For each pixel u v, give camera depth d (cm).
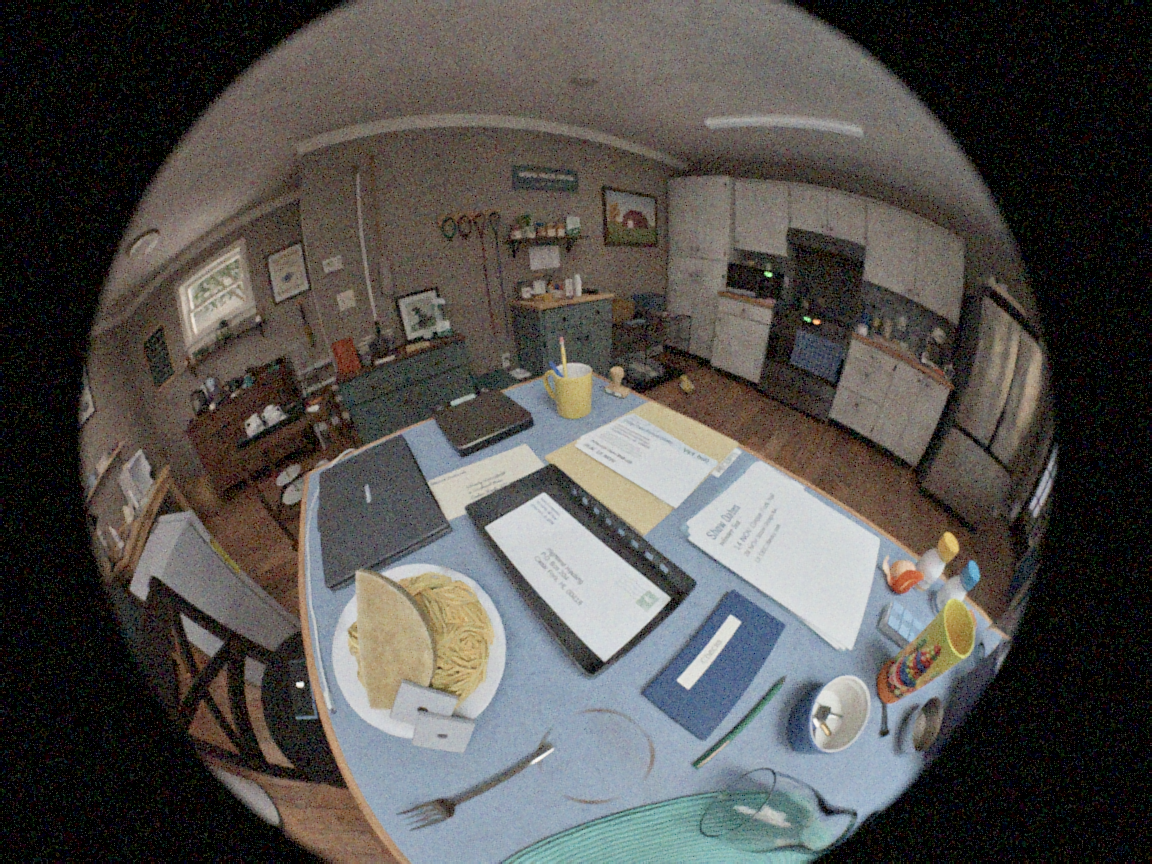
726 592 29.9
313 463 207.8
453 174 143.8
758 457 49.5
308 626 25.0
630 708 20.6
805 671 18.9
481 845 6.9
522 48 52.6
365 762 12.5
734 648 23.1
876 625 19.0
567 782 14.3
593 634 27.4
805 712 13.3
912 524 106.6
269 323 168.5
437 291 180.0
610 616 29.0
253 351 166.4
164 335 75.4
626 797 12.4
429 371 173.7
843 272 174.3
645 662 24.6
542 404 69.8
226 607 47.3
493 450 56.2
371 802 8.1
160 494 68.8
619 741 17.8
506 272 206.1
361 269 143.0
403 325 174.0
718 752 14.3
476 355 224.1
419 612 20.7
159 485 68.5
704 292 278.7
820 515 35.1
